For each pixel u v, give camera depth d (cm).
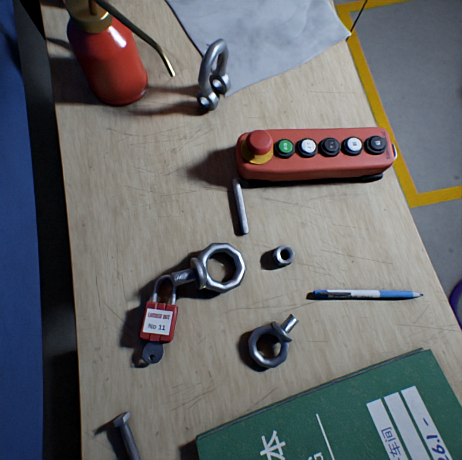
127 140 41.4
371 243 39.4
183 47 46.2
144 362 34.0
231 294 36.6
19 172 33.4
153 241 37.8
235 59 46.1
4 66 35.8
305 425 32.0
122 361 33.9
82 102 42.6
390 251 39.3
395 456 31.9
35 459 27.8
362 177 40.9
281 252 38.4
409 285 38.2
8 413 25.4
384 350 35.9
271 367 33.8
